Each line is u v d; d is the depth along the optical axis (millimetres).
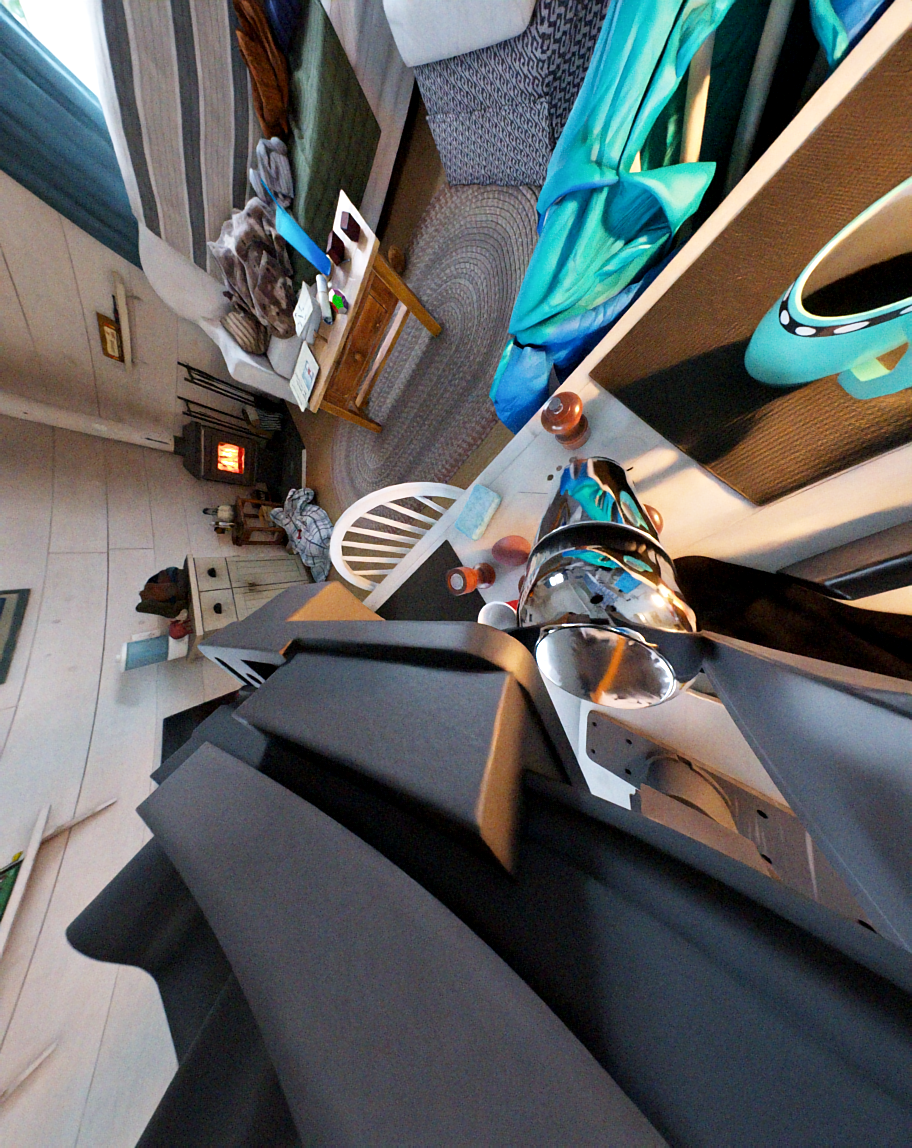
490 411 1369
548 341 416
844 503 279
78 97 1810
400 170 1811
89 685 1805
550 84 1020
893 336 231
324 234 1772
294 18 1534
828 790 55
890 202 224
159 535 2482
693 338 341
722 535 322
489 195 1387
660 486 356
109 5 1603
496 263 1357
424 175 1679
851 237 239
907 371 226
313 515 2501
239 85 1737
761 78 355
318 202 1691
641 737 348
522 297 378
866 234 245
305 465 2842
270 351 2190
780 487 298
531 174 1218
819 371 257
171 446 2686
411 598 669
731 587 298
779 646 282
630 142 310
